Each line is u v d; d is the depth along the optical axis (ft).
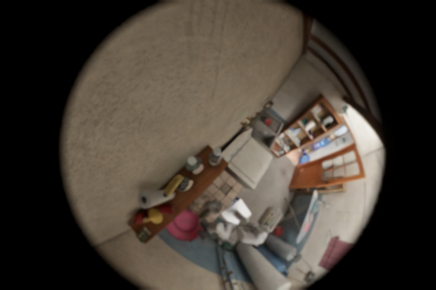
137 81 0.221
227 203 2.915
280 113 5.421
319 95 2.455
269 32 0.329
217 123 1.455
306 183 4.788
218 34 0.252
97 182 0.211
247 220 2.296
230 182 3.273
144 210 1.071
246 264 1.980
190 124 0.893
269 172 6.824
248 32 0.297
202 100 0.748
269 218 4.844
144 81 0.252
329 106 2.002
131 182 0.590
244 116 2.651
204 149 1.843
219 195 3.001
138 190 0.764
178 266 0.966
